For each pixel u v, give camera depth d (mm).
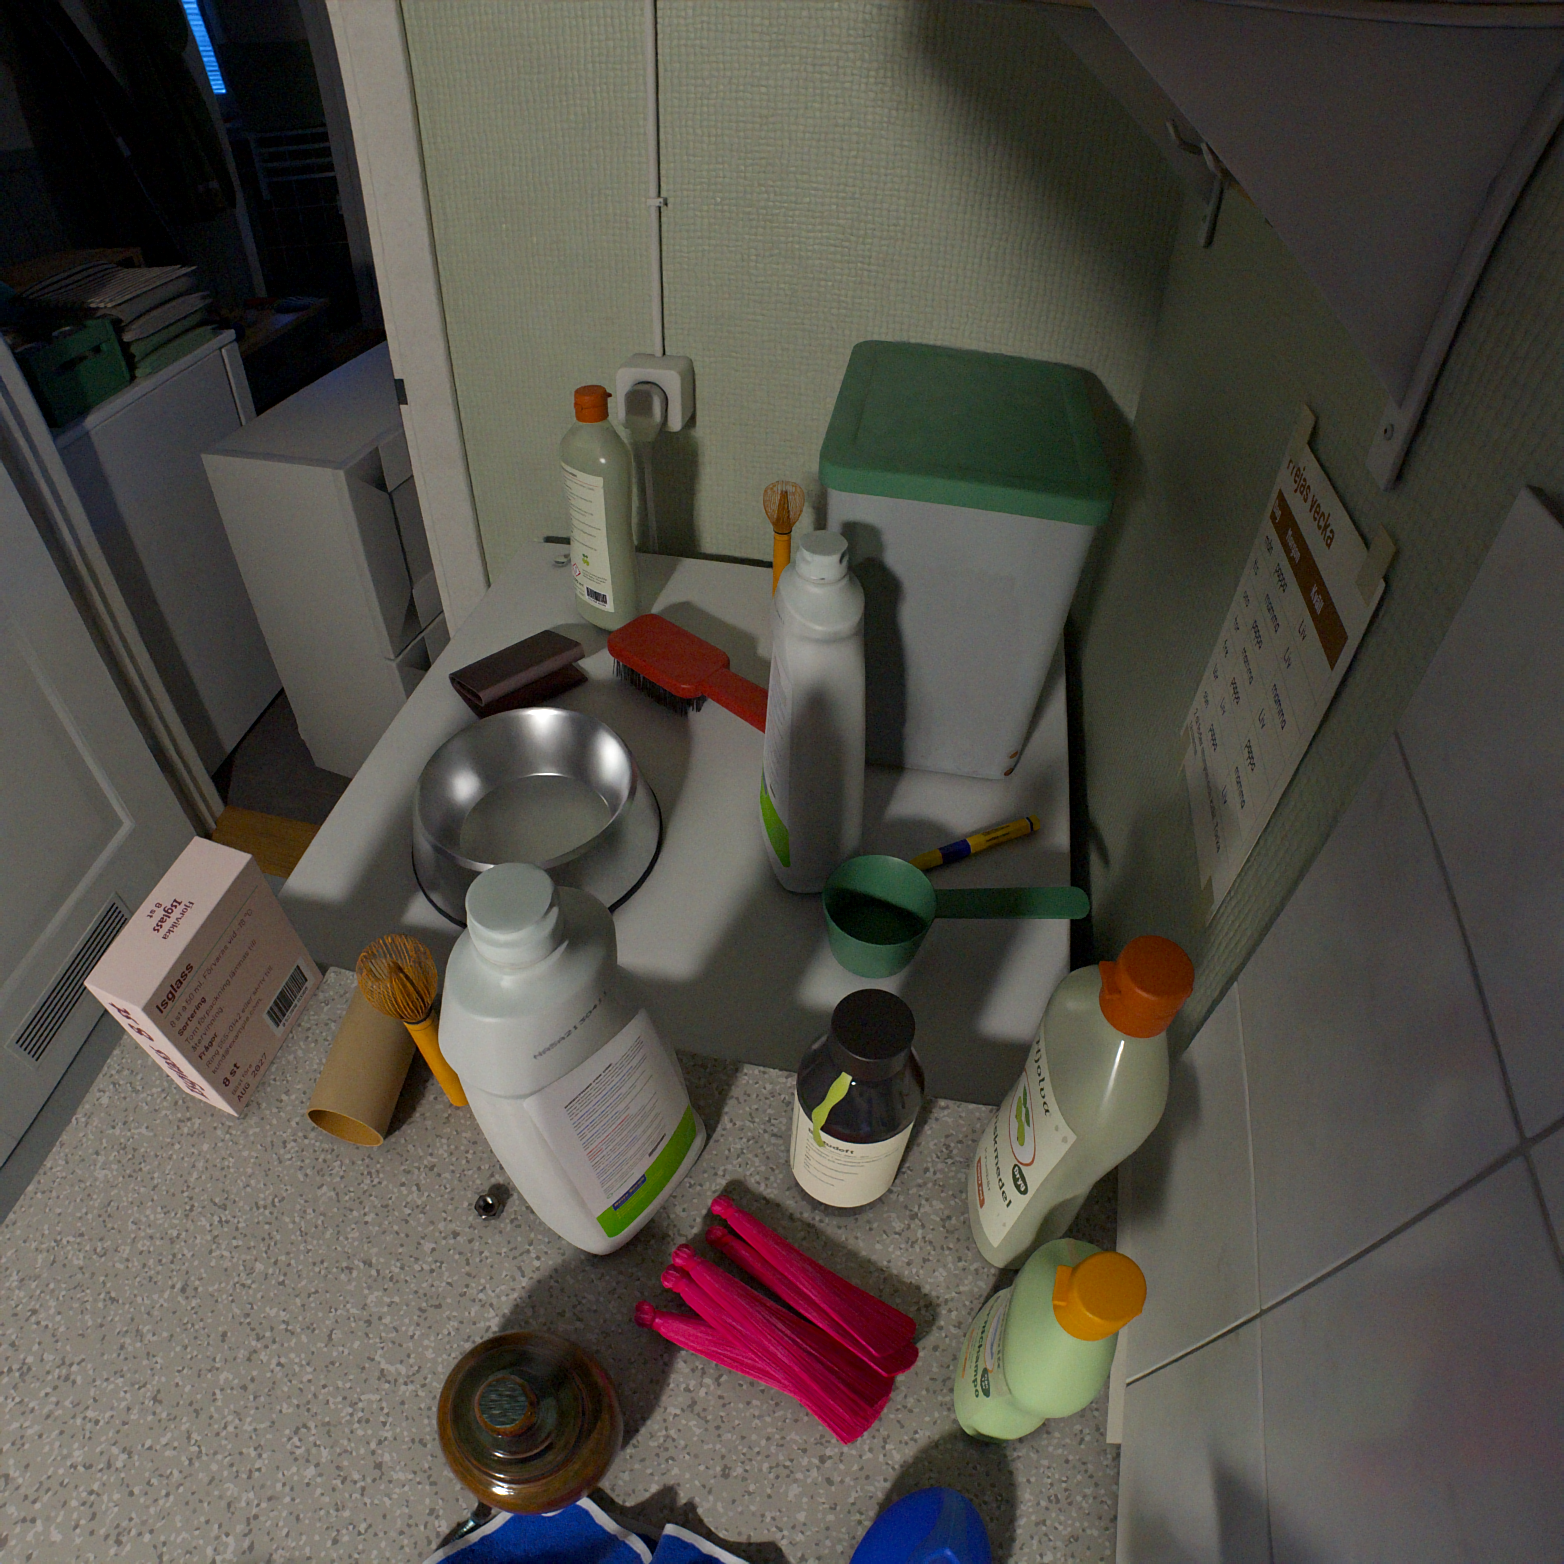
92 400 1330
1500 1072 191
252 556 1510
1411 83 218
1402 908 255
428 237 791
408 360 891
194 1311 394
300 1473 349
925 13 597
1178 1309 356
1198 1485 285
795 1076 515
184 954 414
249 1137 465
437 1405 349
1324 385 372
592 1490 338
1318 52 218
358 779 731
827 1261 442
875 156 691
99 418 1332
